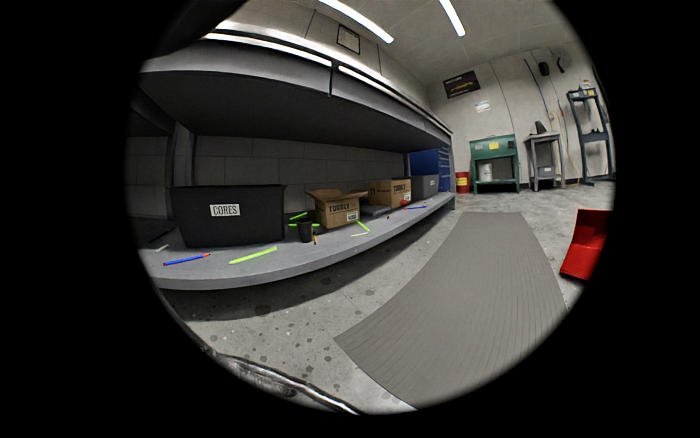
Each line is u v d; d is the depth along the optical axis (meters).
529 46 0.924
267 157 0.836
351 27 1.482
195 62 0.122
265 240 0.389
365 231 0.563
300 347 0.135
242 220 0.340
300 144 1.016
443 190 1.759
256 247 0.342
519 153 1.612
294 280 0.417
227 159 0.636
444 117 2.797
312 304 0.305
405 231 0.960
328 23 1.231
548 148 1.146
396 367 0.096
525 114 1.448
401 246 0.736
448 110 2.709
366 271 0.520
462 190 2.199
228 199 0.312
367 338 0.188
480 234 0.658
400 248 0.714
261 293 0.291
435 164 1.710
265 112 0.451
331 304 0.317
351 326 0.232
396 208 0.949
